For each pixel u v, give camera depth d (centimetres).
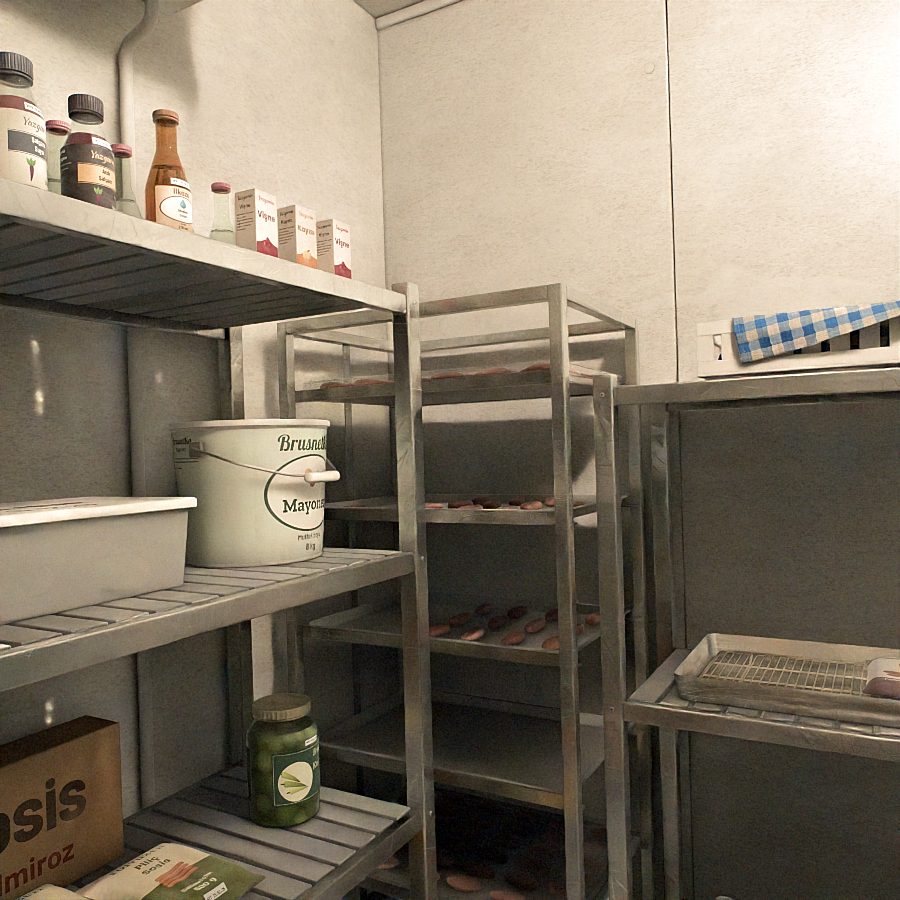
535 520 133.2
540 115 182.2
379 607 181.9
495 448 189.5
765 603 159.4
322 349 180.8
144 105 138.6
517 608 168.6
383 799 197.4
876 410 148.9
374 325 199.5
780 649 152.2
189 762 143.5
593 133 175.9
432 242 197.4
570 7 178.1
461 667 195.3
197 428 114.8
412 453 127.8
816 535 154.4
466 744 160.7
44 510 88.5
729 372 127.5
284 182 170.7
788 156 155.8
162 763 138.2
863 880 151.3
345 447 187.5
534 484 184.5
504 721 173.5
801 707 121.9
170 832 122.4
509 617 166.9
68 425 124.0
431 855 129.3
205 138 151.0
